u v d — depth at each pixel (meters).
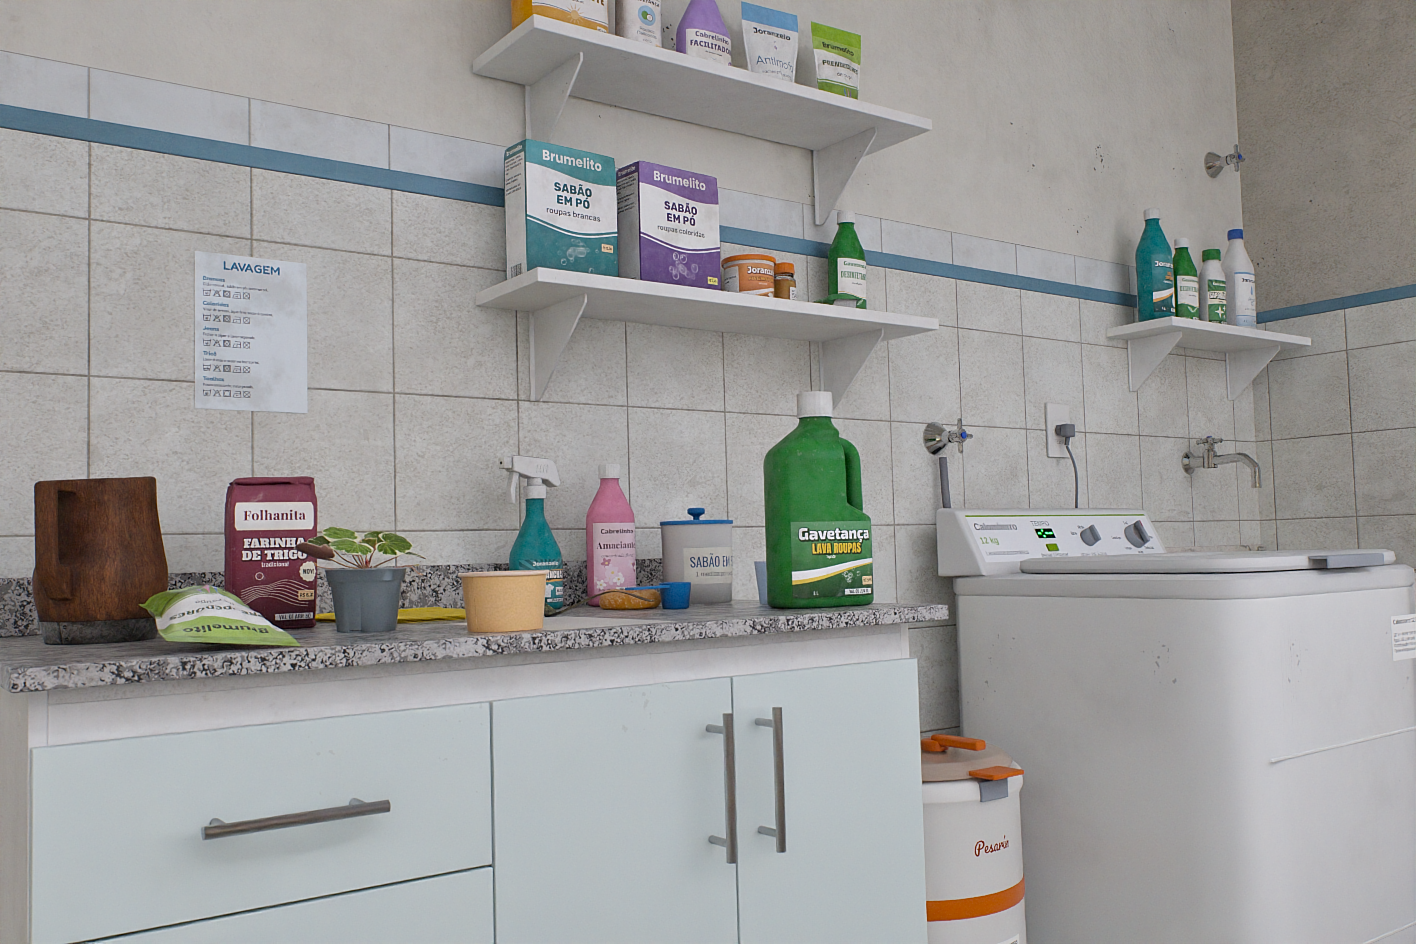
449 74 1.877
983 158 2.598
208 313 1.637
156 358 1.596
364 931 1.185
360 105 1.790
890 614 1.569
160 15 1.633
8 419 1.492
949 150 2.536
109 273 1.569
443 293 1.840
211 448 1.629
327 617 1.627
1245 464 2.832
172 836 1.089
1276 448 3.096
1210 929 1.869
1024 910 1.953
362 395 1.756
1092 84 2.841
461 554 1.831
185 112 1.644
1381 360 2.892
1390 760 2.058
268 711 1.161
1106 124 2.863
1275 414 3.099
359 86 1.791
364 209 1.776
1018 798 1.957
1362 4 2.946
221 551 1.629
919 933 1.618
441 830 1.237
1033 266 2.673
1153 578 1.954
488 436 1.869
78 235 1.551
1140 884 1.964
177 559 1.596
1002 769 1.877
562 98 1.859
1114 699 2.008
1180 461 2.940
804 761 1.522
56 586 1.247
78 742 1.065
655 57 1.850
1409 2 2.859
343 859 1.177
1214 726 1.871
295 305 1.706
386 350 1.782
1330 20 3.007
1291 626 1.903
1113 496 2.777
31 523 1.499
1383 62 2.904
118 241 1.578
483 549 1.852
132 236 1.588
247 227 1.676
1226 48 3.193
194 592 1.211
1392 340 2.872
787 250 2.246
